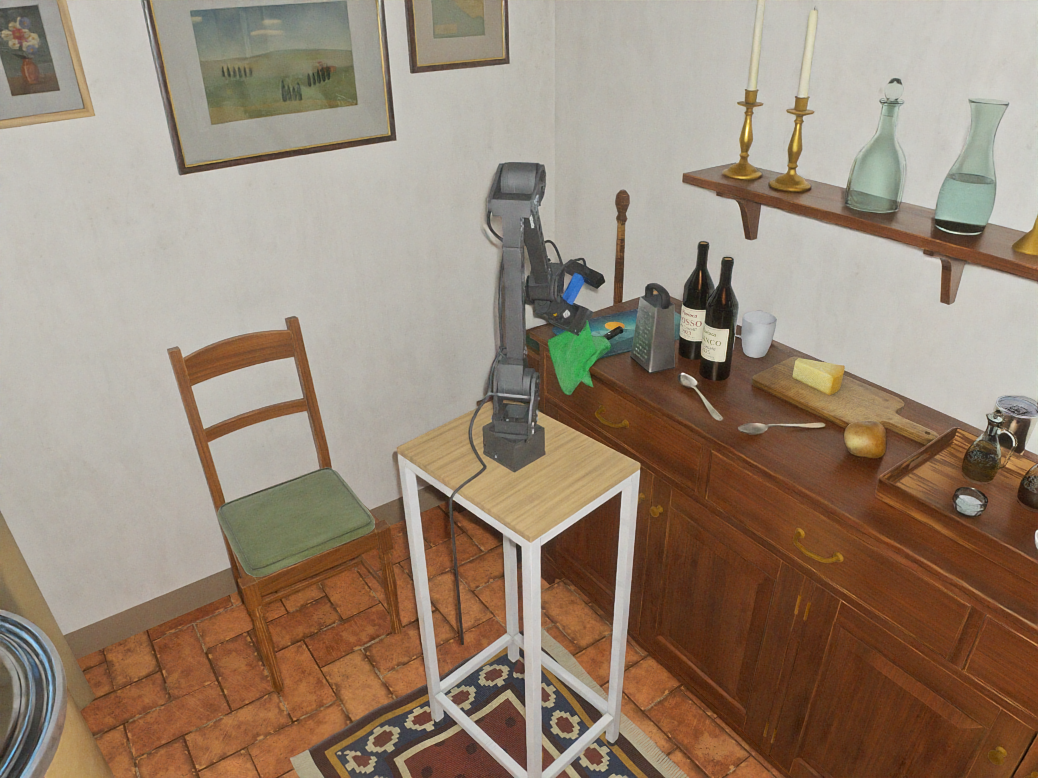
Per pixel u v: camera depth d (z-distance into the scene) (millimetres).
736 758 1898
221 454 2238
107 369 1942
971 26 1351
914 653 1326
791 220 1825
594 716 2017
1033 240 1270
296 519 2093
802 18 1631
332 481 2252
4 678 1070
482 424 1631
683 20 1904
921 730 1363
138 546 2194
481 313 2610
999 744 1227
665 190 2147
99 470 2035
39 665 1111
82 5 1592
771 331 1845
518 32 2254
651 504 1870
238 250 2024
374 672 2170
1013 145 1356
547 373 2084
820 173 1718
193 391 2108
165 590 2306
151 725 2012
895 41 1478
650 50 2028
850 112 1609
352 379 2407
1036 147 1325
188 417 2044
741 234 1968
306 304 2208
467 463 1503
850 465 1474
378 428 2546
